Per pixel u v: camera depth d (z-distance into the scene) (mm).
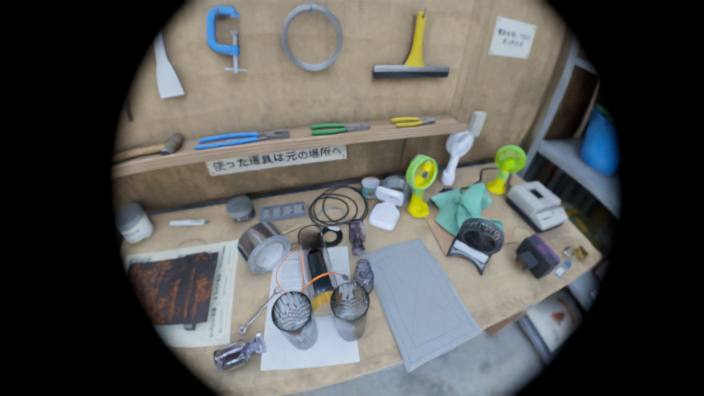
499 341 1145
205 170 682
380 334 484
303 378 407
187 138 578
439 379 1010
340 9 503
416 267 616
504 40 690
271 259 594
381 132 624
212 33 430
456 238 649
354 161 831
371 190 796
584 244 685
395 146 842
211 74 505
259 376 400
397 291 560
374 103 681
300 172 794
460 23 595
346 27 532
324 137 584
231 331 463
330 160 798
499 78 781
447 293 558
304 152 749
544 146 939
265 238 530
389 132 631
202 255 586
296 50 533
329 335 477
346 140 608
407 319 507
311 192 845
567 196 1300
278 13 472
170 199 702
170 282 512
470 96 797
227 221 715
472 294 561
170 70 444
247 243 526
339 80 610
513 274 606
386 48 590
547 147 934
